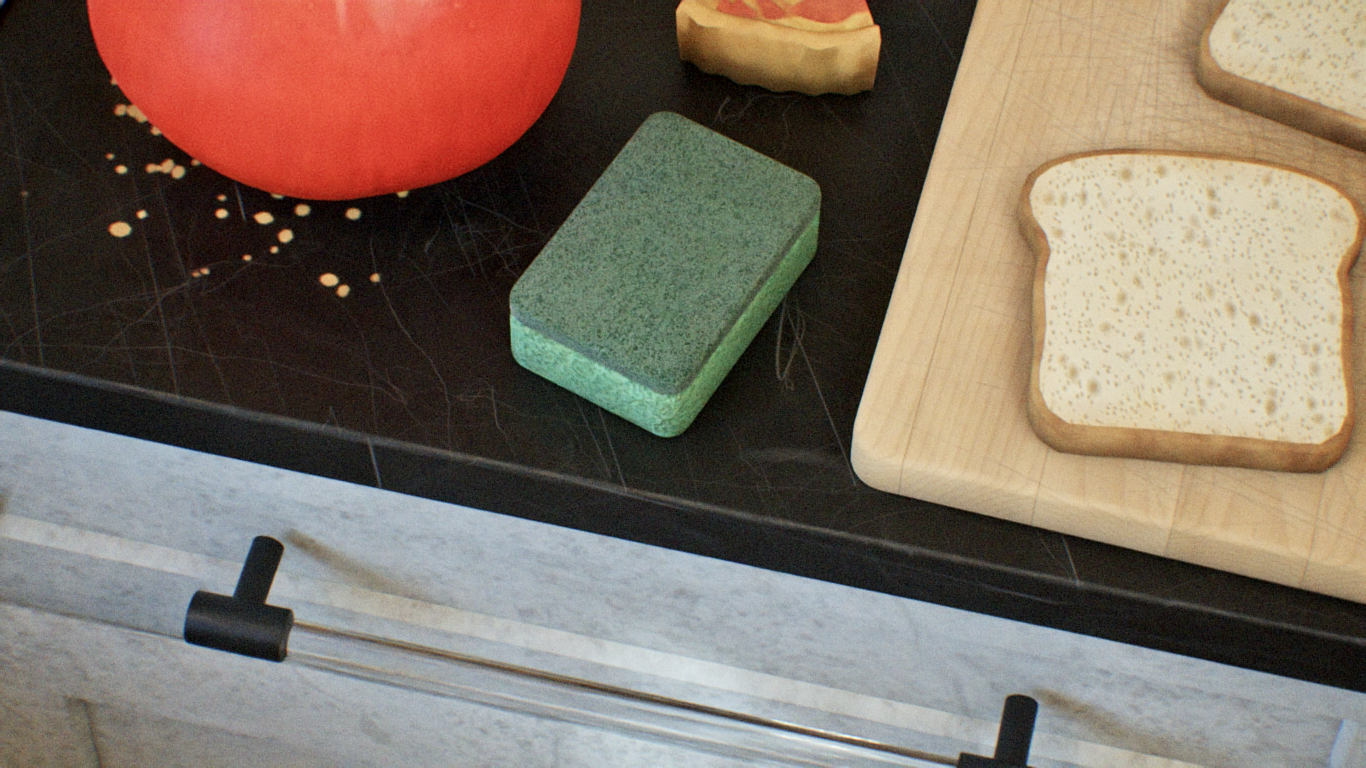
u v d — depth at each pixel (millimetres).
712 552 1078
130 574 1225
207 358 1088
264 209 1123
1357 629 1038
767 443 1073
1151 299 1067
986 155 1116
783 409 1081
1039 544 1053
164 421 1091
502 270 1111
